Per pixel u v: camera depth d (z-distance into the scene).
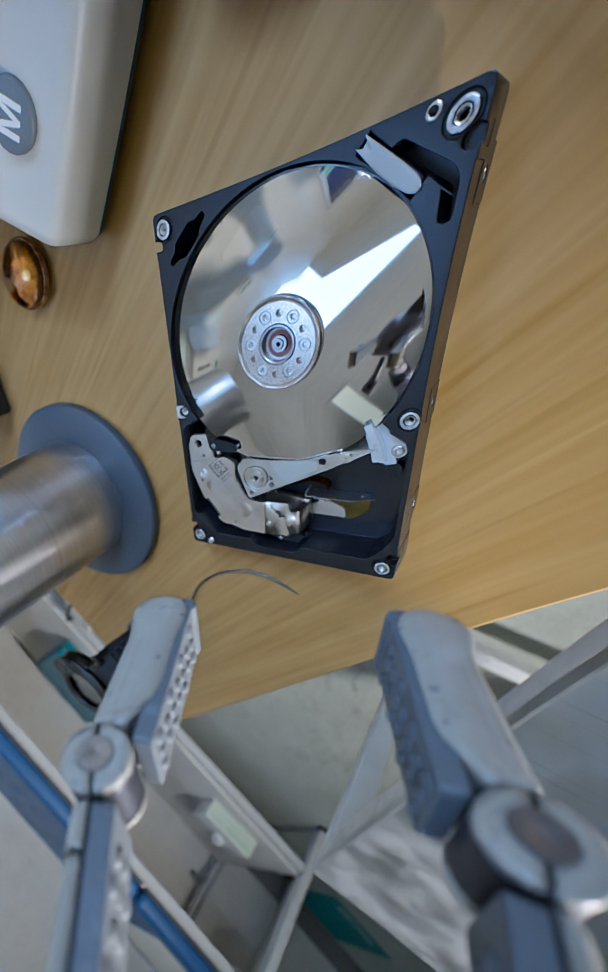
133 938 1.658
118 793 0.067
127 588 0.356
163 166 0.178
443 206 0.125
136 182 0.187
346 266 0.141
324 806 1.628
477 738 0.061
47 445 0.296
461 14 0.121
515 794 0.055
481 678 0.070
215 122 0.161
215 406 0.196
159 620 0.090
